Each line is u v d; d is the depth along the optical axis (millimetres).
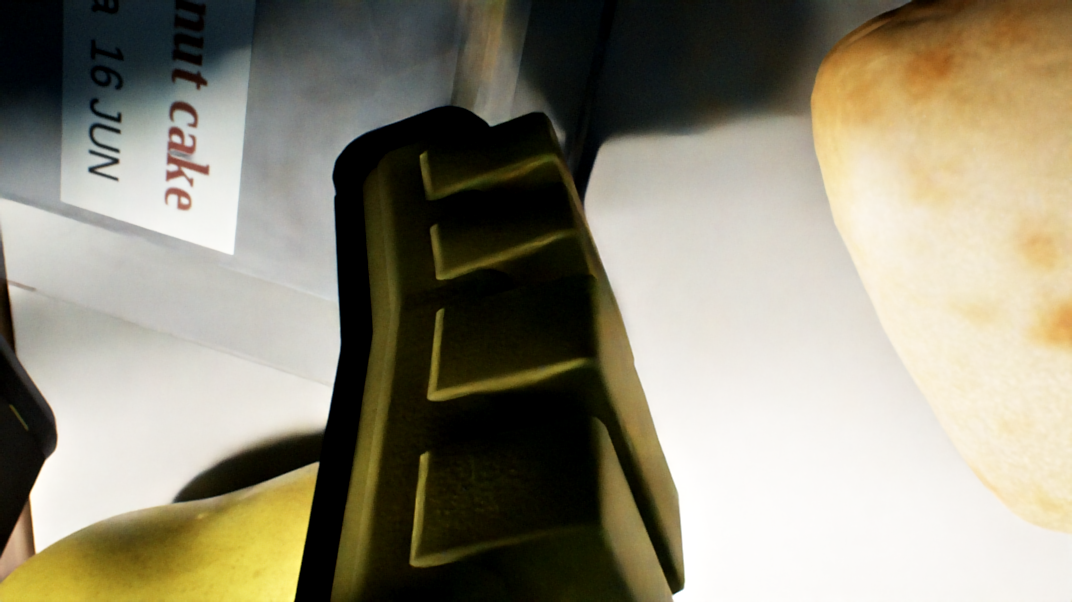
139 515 267
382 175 125
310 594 93
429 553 89
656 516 107
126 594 249
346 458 102
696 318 244
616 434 102
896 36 193
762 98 224
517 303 105
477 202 118
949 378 202
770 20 218
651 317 247
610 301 120
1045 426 196
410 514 93
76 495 301
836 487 253
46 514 306
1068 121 178
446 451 96
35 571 261
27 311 282
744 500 259
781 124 225
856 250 202
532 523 89
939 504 249
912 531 253
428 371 103
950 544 252
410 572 90
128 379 283
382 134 129
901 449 246
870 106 191
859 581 261
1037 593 252
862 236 198
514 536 88
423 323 108
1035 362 192
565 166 122
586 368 99
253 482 287
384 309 112
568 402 100
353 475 100
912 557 256
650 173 234
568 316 102
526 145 120
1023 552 249
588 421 94
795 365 244
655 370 251
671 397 253
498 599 88
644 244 240
